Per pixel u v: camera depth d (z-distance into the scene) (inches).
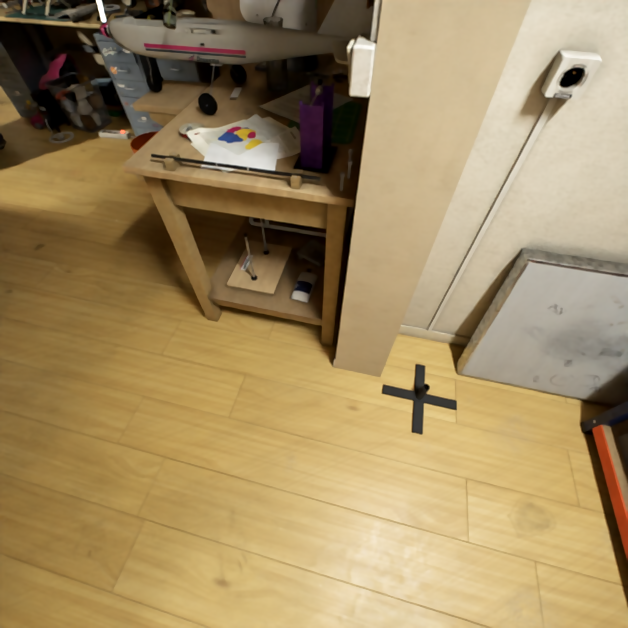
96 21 78.91
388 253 33.36
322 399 52.67
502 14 18.07
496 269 43.87
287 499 44.20
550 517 43.01
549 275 39.47
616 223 35.31
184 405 52.03
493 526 42.41
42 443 48.46
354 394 53.21
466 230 40.32
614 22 23.97
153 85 47.86
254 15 49.97
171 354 57.53
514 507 43.69
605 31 24.43
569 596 38.28
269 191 34.22
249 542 41.32
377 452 47.84
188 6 94.39
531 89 28.11
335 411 51.49
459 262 44.43
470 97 21.38
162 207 41.46
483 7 18.03
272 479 45.66
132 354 57.52
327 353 57.76
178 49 42.14
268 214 39.27
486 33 18.82
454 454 47.70
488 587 38.75
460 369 54.04
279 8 47.96
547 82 26.75
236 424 50.23
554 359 47.97
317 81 36.15
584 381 49.47
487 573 39.53
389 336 44.90
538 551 40.84
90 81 99.57
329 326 53.66
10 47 96.28
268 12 48.77
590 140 29.98
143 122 95.44
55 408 51.65
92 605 37.69
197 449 48.02
